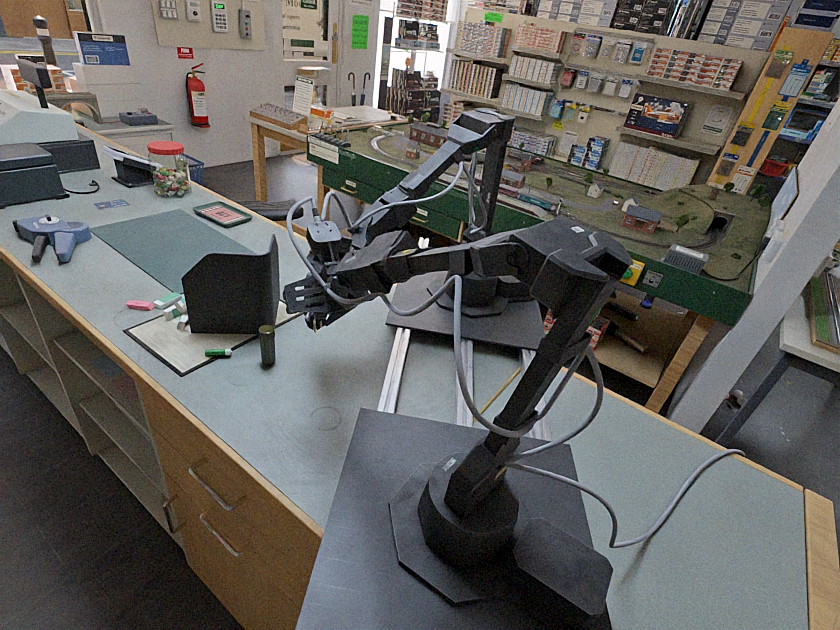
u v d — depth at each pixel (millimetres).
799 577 686
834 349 1504
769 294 1660
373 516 635
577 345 419
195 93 3957
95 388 1492
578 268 347
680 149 3902
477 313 1098
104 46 3117
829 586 681
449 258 466
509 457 557
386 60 5710
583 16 4007
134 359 876
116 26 3431
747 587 662
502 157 960
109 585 1363
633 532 711
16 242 1166
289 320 1043
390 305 546
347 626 519
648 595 632
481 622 541
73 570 1383
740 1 3413
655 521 733
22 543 1426
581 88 4104
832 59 4347
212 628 1308
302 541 716
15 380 1958
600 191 2494
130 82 3291
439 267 480
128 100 3330
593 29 3919
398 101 5922
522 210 2139
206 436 755
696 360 2294
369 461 710
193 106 4015
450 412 874
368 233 880
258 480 698
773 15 3312
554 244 378
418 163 2581
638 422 922
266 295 938
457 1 6526
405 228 3348
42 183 1358
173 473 1022
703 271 1806
